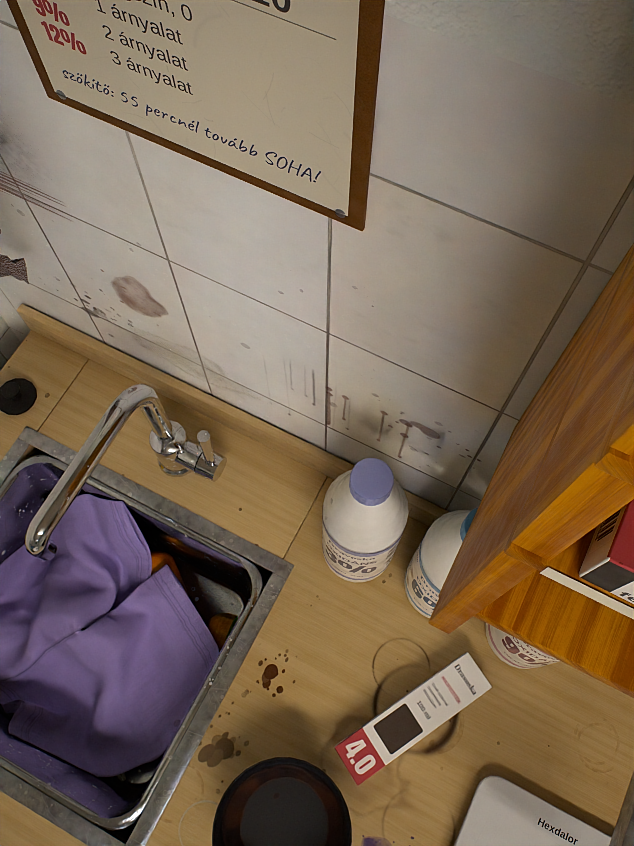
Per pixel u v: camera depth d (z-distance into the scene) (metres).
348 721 0.791
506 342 0.492
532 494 0.289
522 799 0.748
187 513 0.874
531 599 0.514
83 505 0.926
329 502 0.686
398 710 0.765
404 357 0.576
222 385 0.836
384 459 0.791
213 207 0.522
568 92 0.311
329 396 0.711
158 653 0.899
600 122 0.316
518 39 0.301
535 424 0.416
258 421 0.865
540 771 0.774
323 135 0.395
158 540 0.963
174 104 0.433
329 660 0.814
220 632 0.904
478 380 0.552
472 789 0.767
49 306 0.890
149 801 0.760
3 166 0.626
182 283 0.655
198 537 0.863
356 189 0.421
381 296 0.517
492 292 0.453
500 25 0.300
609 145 0.323
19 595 0.963
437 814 0.758
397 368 0.598
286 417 0.825
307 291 0.560
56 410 0.924
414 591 0.776
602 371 0.260
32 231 0.717
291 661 0.813
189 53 0.390
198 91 0.413
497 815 0.742
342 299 0.546
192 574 0.985
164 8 0.371
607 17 0.276
